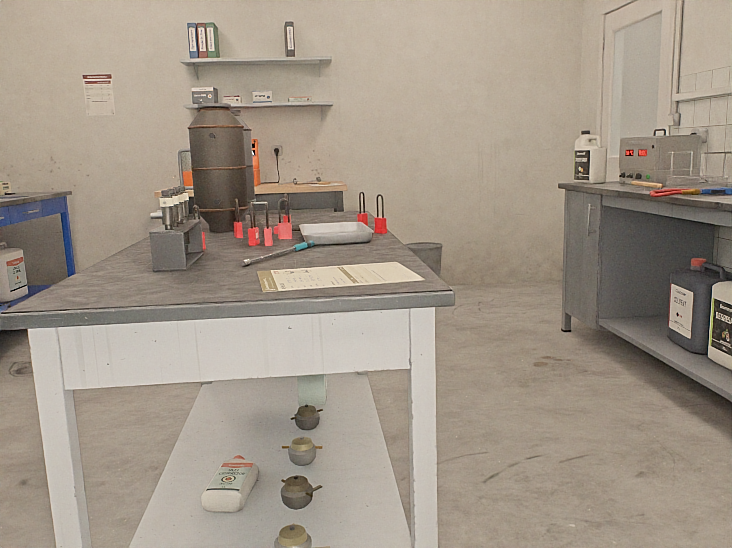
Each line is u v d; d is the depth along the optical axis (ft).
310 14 16.148
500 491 7.043
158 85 16.097
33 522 6.719
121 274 4.457
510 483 7.204
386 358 3.809
